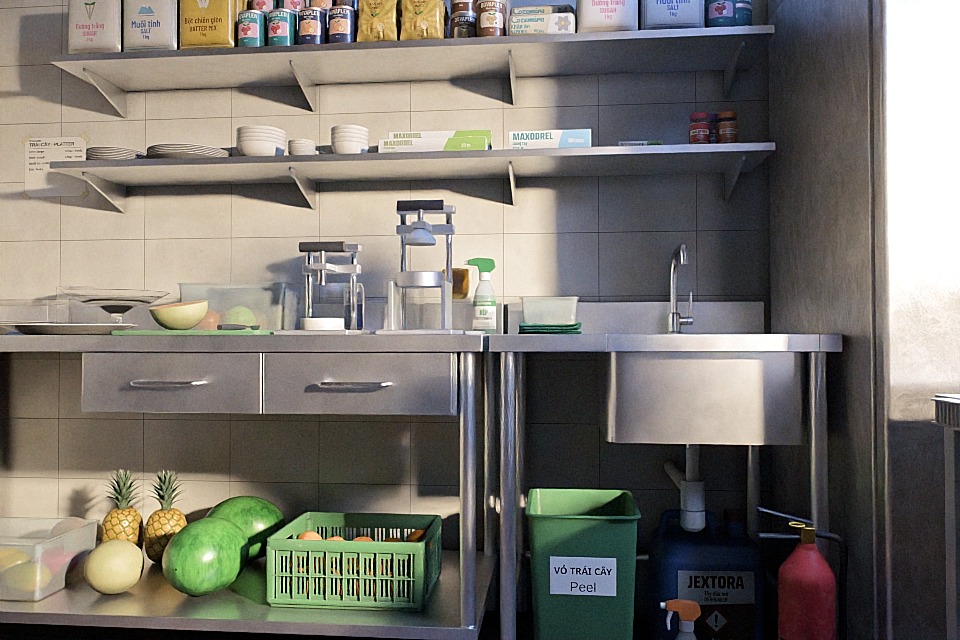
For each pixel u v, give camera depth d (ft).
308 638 7.041
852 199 5.337
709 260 7.592
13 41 8.401
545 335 5.615
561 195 7.754
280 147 7.523
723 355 5.636
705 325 7.521
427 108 7.912
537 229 7.773
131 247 8.219
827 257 5.838
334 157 7.059
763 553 7.489
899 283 4.809
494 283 7.808
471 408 5.744
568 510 6.795
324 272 6.401
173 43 7.345
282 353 5.851
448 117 7.887
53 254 8.309
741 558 6.519
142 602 6.251
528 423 7.748
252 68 7.547
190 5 7.286
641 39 6.820
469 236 7.843
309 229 8.019
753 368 5.613
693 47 7.012
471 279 7.484
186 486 8.108
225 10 7.260
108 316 8.162
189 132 8.174
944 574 4.752
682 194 7.630
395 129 7.943
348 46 7.063
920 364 4.788
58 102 8.334
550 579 5.864
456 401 5.772
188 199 8.162
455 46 6.979
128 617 5.958
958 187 4.783
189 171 7.485
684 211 7.625
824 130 5.894
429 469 7.844
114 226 8.243
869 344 5.053
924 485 4.773
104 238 8.252
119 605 6.182
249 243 8.084
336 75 7.754
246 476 8.042
